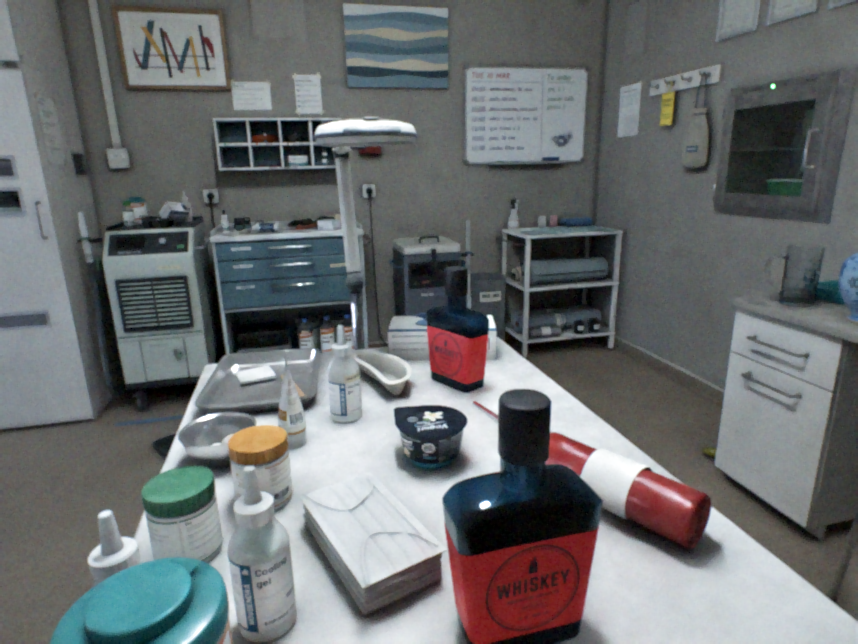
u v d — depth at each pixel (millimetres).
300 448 834
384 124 1007
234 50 3004
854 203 2043
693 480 2126
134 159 3025
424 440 741
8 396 2633
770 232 2413
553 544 451
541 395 443
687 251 2932
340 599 539
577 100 3539
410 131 1051
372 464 784
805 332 1680
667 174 3033
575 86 3512
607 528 635
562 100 3515
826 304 1810
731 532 623
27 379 2633
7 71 2299
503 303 3477
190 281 2741
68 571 1716
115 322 2706
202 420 835
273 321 3389
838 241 2116
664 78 2967
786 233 2336
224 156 3124
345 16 3073
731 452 2019
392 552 544
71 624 325
